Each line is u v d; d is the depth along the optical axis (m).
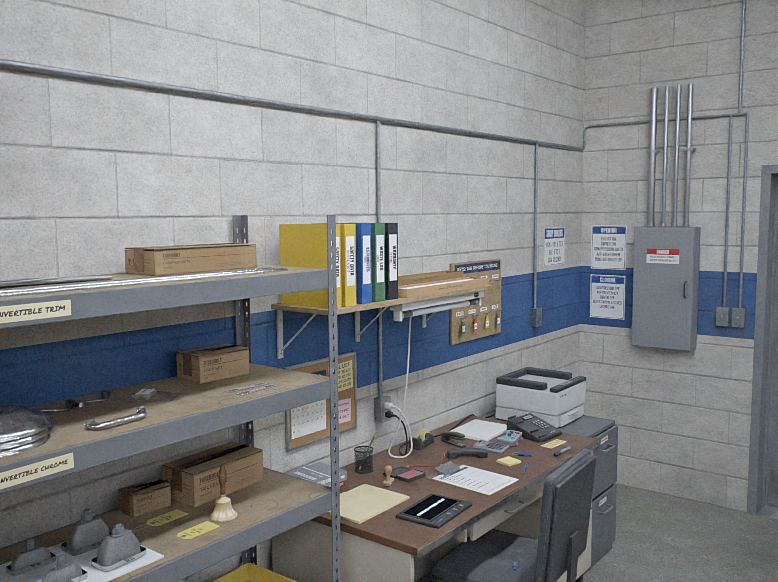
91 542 2.058
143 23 2.368
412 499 2.861
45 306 1.681
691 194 4.623
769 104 4.315
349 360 3.229
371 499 2.840
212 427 2.075
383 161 3.356
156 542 2.112
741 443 4.568
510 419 3.688
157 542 2.112
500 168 4.175
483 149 4.021
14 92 2.066
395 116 3.405
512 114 4.246
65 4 2.165
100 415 2.026
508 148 4.232
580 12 4.868
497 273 4.176
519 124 4.316
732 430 4.594
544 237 4.642
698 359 4.682
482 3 3.930
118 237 2.342
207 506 2.369
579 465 2.878
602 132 4.935
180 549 2.067
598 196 4.989
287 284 2.271
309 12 2.939
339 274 2.689
